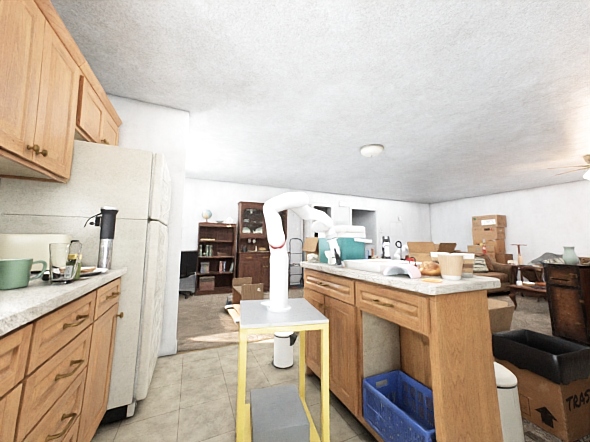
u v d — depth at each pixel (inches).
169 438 51.00
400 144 128.96
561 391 53.56
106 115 73.25
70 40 51.93
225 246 206.85
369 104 91.88
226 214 210.78
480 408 38.20
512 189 233.75
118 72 76.03
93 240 56.50
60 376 30.87
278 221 49.36
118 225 58.74
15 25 37.54
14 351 23.44
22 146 39.31
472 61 70.30
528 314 144.18
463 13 56.11
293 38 62.38
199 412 58.21
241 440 37.21
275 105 93.27
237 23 58.34
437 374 35.85
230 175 193.27
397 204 296.46
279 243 48.86
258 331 39.47
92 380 43.26
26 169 46.14
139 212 60.82
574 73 76.55
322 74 75.65
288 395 49.58
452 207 292.33
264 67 72.82
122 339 56.98
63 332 31.94
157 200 62.74
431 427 46.46
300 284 222.69
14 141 37.67
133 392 57.61
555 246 211.12
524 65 72.45
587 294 103.47
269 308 47.45
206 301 165.75
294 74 75.77
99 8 56.00
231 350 91.01
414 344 53.66
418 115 99.41
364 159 153.12
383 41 63.16
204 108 95.64
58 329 30.24
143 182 61.81
